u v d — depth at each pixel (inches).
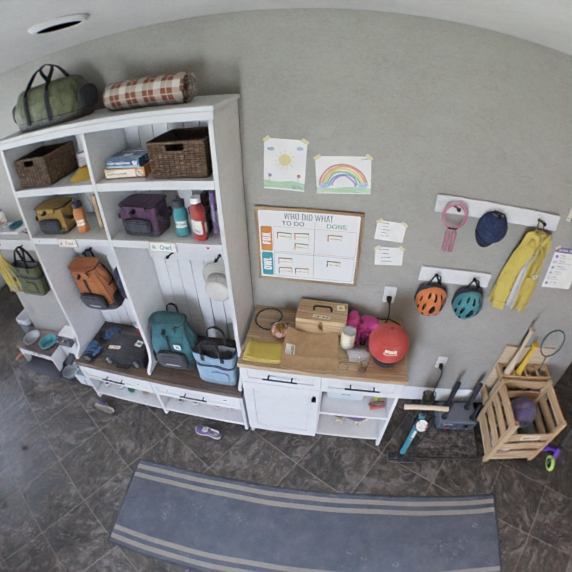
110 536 67.41
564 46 31.77
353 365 71.35
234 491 79.41
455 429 89.64
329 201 66.74
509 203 58.49
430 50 45.15
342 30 46.16
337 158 60.92
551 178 52.81
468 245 66.27
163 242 63.05
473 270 69.60
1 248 91.73
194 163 53.64
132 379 87.89
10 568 54.42
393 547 65.92
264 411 85.09
